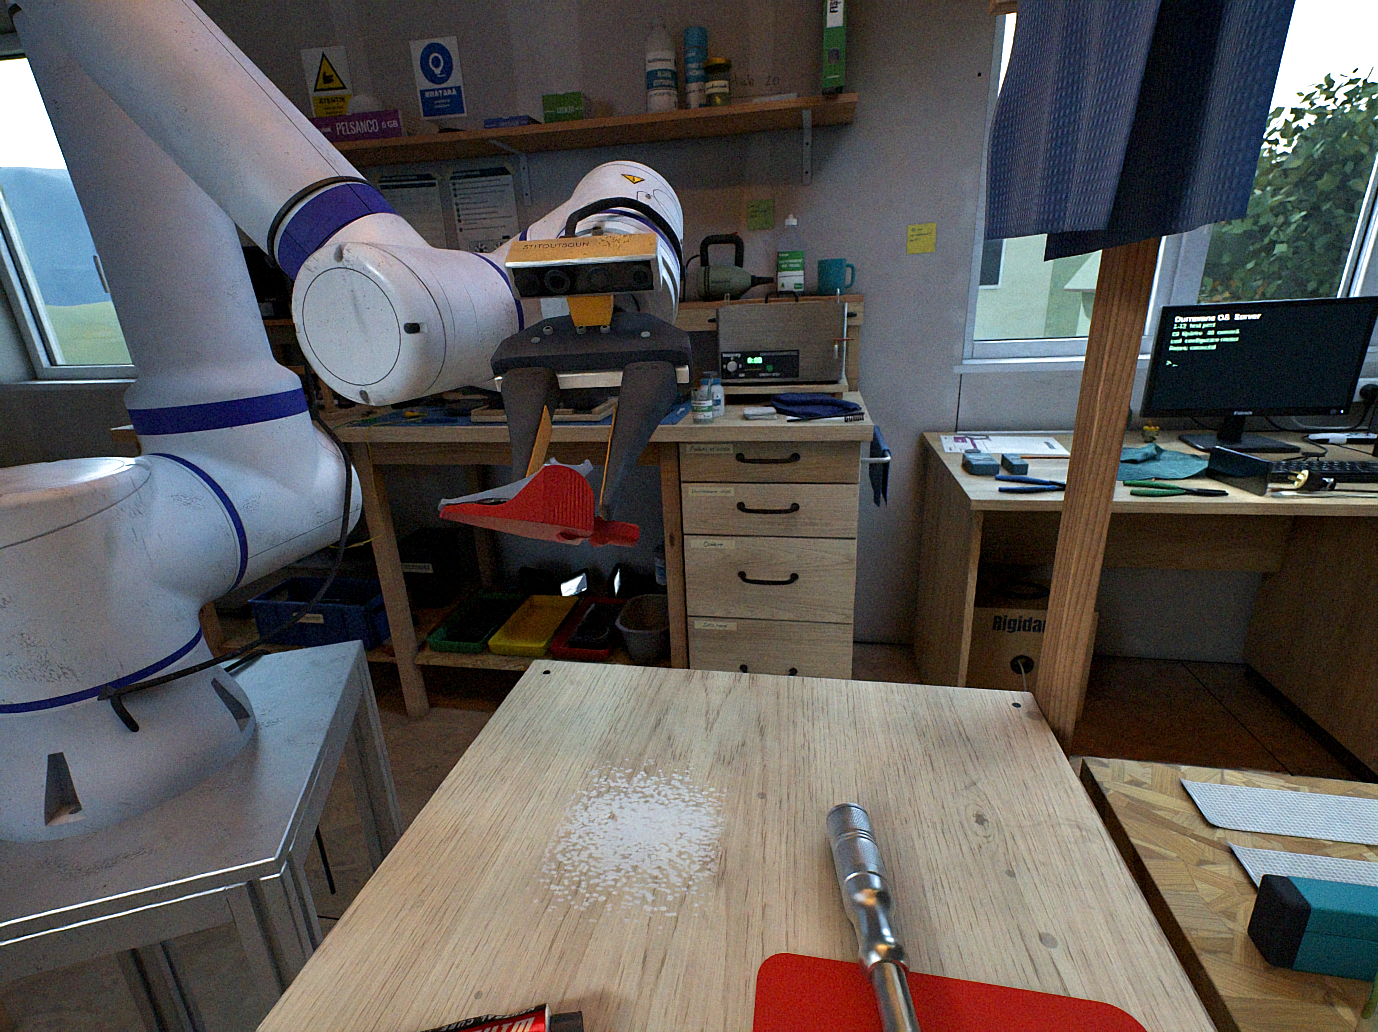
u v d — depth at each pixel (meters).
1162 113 0.273
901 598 2.216
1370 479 1.364
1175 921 0.422
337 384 0.426
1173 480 1.445
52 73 0.579
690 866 0.400
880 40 1.731
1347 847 0.469
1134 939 0.347
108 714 0.564
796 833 0.421
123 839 0.551
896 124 1.783
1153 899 0.449
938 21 1.696
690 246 1.979
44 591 0.521
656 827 0.430
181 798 0.593
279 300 2.063
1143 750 1.732
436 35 1.924
